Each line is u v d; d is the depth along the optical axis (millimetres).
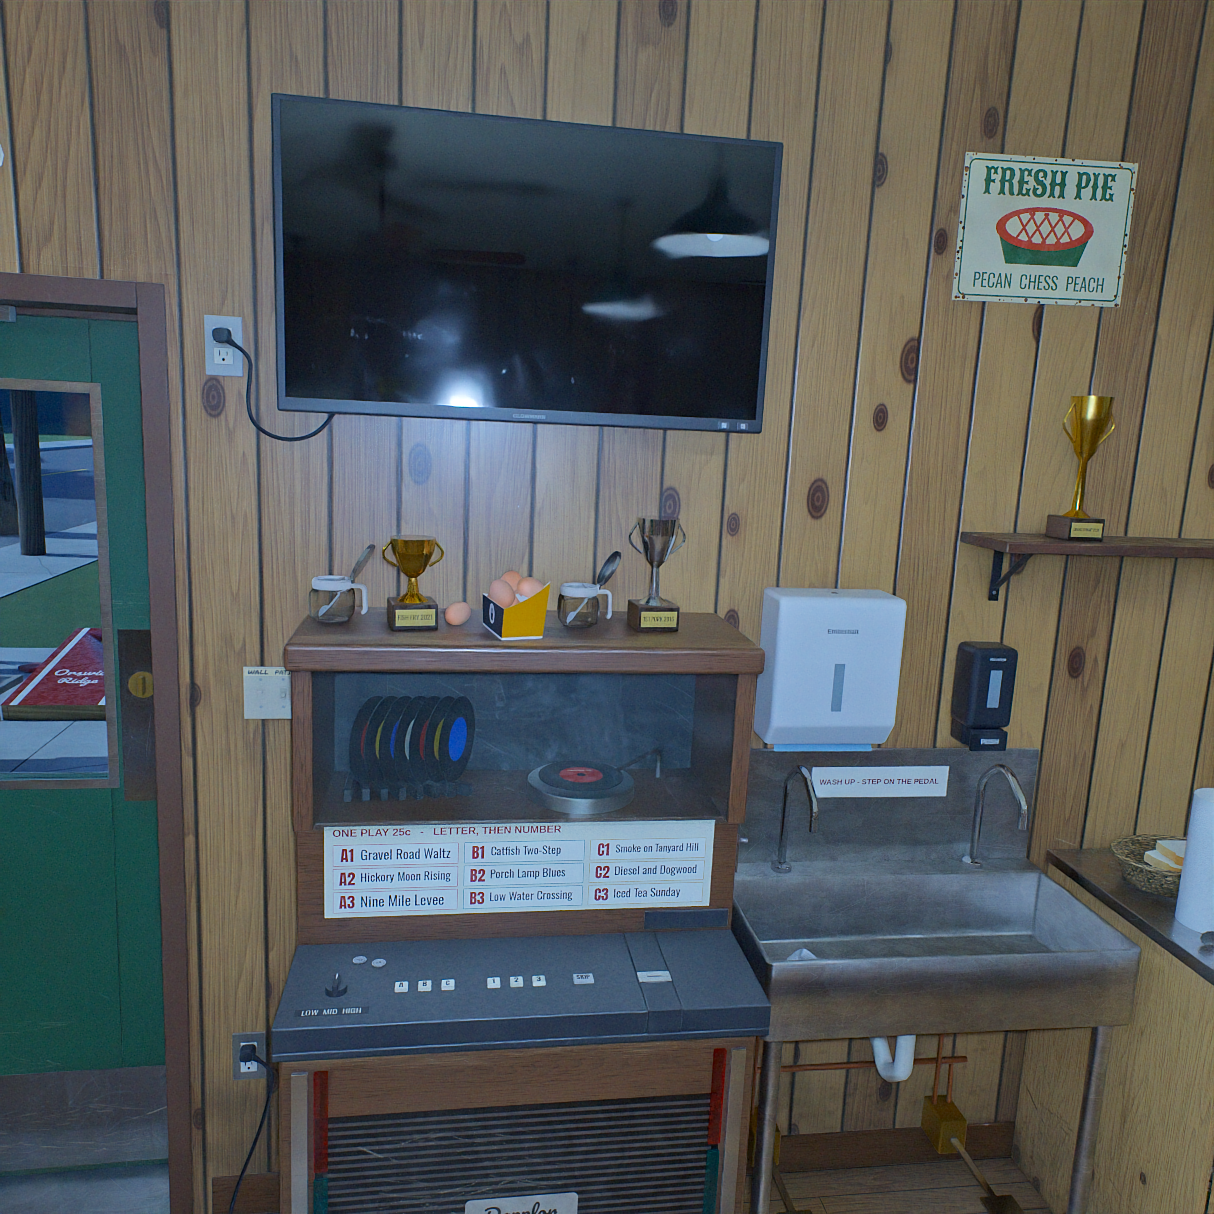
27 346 2031
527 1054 1725
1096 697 2383
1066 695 2369
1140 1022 2112
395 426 2018
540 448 2070
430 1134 1724
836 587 2229
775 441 2144
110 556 2131
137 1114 2376
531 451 2069
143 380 1919
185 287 1911
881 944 2282
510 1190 1769
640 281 1934
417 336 1890
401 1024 1613
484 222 1870
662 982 1763
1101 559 2316
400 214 1845
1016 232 2136
